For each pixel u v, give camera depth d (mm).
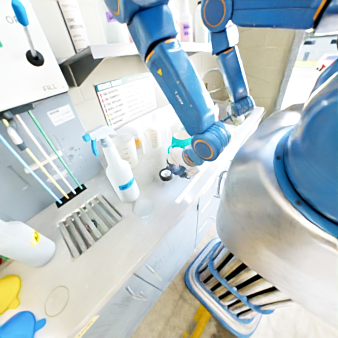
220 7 285
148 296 625
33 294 304
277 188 135
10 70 273
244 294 433
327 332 640
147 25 183
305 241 115
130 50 369
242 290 428
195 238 903
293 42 1131
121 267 355
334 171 78
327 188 88
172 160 409
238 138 823
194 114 248
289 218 120
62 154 530
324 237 100
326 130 74
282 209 126
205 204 747
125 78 787
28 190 468
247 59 1463
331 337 622
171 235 529
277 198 132
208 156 284
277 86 1421
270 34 1205
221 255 446
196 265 883
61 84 364
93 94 692
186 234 689
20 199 455
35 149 449
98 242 415
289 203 124
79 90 633
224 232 262
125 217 484
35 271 348
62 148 522
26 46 277
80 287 317
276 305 334
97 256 381
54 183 507
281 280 192
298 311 737
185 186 574
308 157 97
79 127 547
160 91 1046
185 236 690
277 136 169
